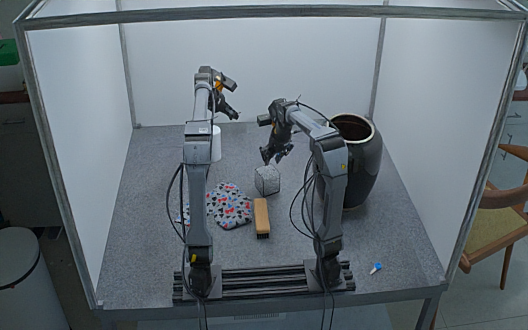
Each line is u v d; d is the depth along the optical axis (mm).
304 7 945
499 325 2280
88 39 1451
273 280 1468
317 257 1436
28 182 2410
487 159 1208
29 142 2279
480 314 2338
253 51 2038
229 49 2023
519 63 1056
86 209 1390
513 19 992
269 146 1625
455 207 1434
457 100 1393
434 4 1508
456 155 1417
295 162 1984
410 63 1751
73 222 1210
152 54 1999
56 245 2688
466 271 1962
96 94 1544
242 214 1694
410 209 1761
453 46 1396
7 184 2404
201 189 1318
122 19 924
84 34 1406
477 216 2188
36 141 2280
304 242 1626
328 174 1255
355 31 2027
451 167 1454
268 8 939
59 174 1112
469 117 1324
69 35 1260
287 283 1477
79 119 1348
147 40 1962
